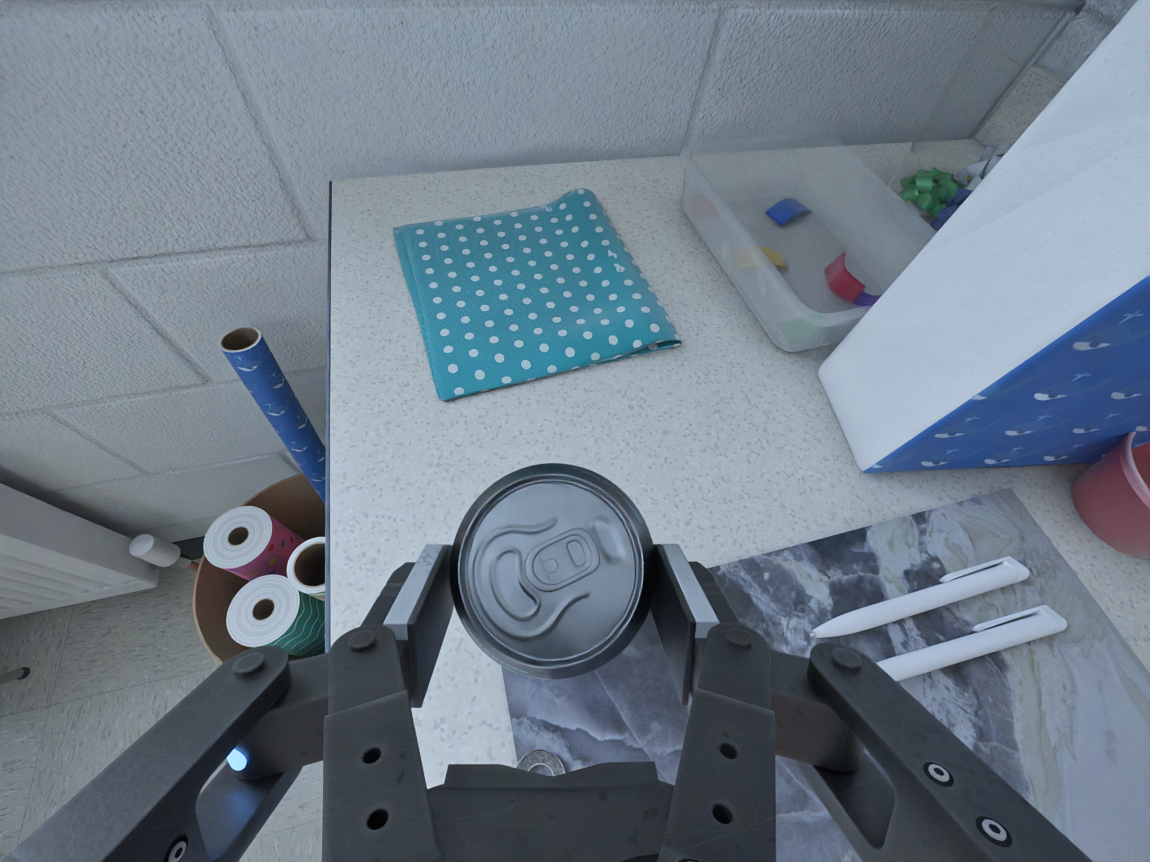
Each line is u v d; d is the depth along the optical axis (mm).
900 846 68
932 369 241
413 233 377
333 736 65
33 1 291
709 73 437
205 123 369
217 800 79
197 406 640
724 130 487
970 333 220
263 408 559
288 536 680
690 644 100
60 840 55
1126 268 160
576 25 376
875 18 427
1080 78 171
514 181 431
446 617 127
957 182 435
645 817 60
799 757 87
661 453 293
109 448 673
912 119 531
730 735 66
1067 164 178
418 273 354
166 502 826
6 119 334
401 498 265
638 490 279
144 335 522
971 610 253
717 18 397
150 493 790
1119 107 161
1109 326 178
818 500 284
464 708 215
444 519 260
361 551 248
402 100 391
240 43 333
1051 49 493
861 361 291
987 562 261
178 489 801
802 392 327
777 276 390
